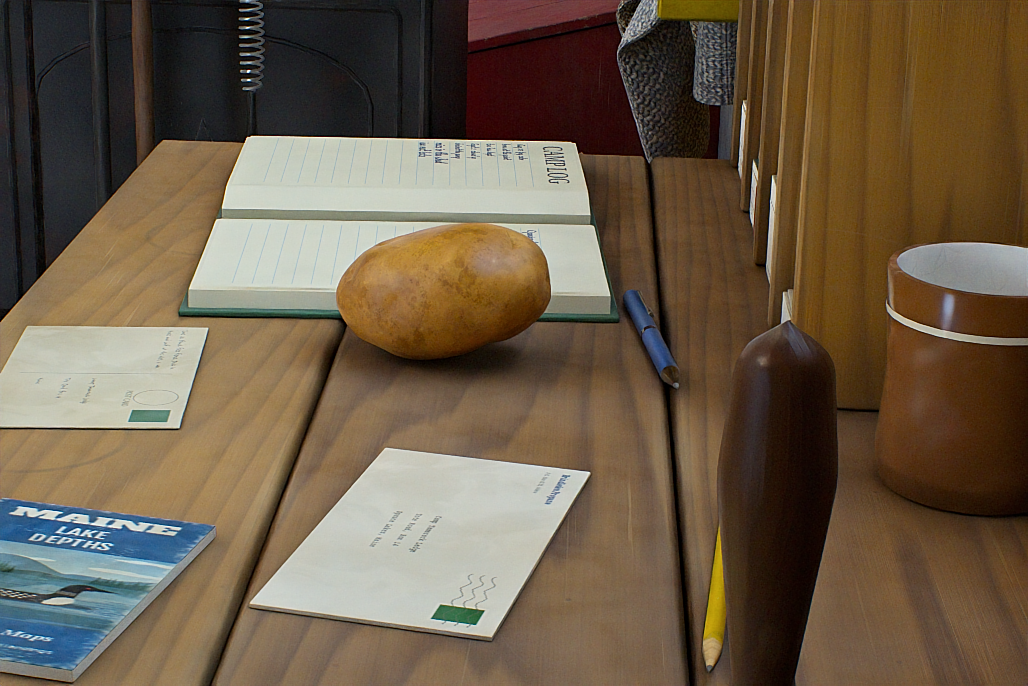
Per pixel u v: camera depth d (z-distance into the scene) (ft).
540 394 3.182
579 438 3.011
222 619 2.444
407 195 4.089
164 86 7.735
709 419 3.102
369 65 7.679
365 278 3.224
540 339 3.433
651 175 4.566
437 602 2.472
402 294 3.195
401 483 2.816
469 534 2.662
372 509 2.730
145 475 2.840
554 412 3.110
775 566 1.548
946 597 2.540
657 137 5.278
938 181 3.029
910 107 2.997
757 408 1.516
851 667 2.359
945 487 2.768
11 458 2.885
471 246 3.196
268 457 2.914
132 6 7.159
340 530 2.663
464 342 3.231
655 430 3.050
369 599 2.475
